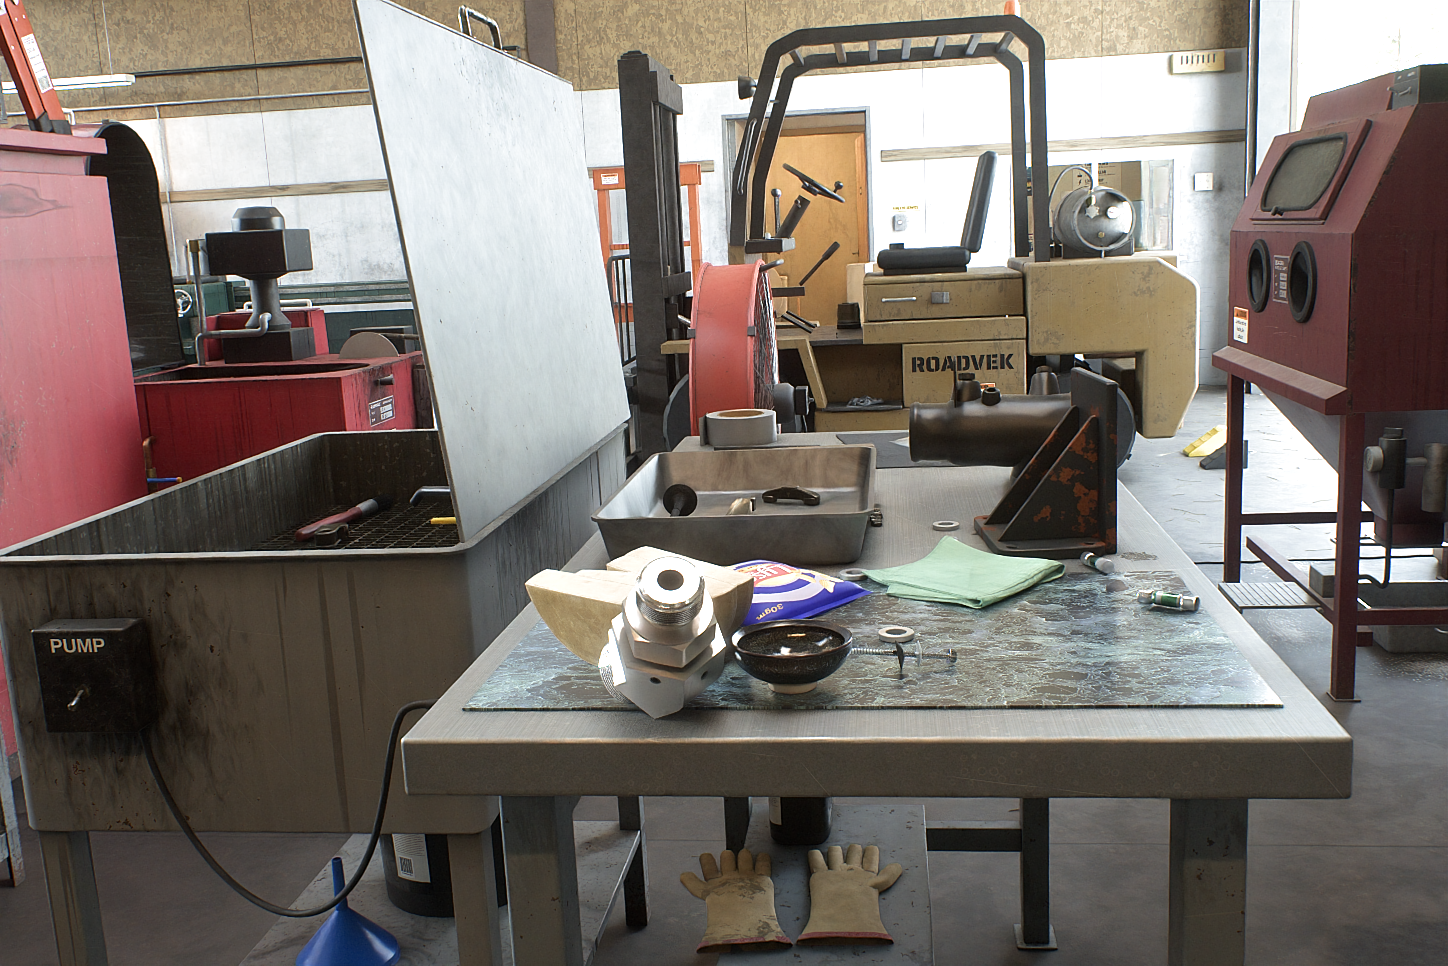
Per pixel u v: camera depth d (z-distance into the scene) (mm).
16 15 3376
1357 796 2818
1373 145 3247
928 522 1563
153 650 1482
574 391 1951
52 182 3352
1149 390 5995
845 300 13271
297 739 1481
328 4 9645
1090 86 9135
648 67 6142
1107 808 2822
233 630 1465
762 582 1162
